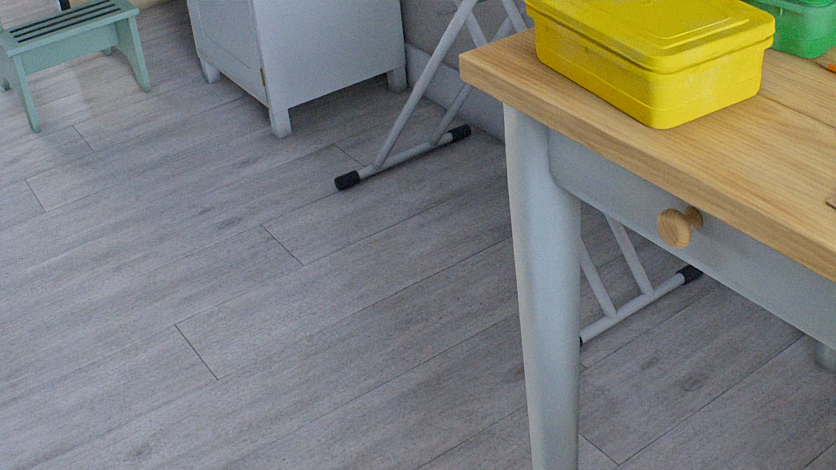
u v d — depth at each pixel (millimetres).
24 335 1813
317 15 2351
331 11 2371
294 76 2374
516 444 1534
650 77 793
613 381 1642
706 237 837
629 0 884
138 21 3146
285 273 1949
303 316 1832
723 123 828
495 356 1712
